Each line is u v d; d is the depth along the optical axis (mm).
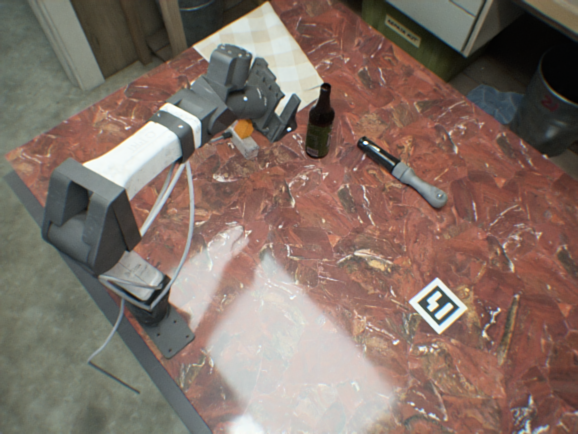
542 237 1102
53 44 2005
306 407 925
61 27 1906
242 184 1149
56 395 1610
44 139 1195
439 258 1073
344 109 1260
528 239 1099
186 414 918
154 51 2195
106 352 1677
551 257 1080
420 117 1253
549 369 968
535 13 1324
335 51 1354
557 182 1171
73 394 1612
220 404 924
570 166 1806
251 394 934
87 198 655
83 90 2198
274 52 1339
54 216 632
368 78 1311
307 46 1360
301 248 1077
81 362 1660
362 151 1200
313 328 995
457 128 1240
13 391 1613
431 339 990
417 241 1091
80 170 618
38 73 2247
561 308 1027
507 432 914
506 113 1903
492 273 1060
